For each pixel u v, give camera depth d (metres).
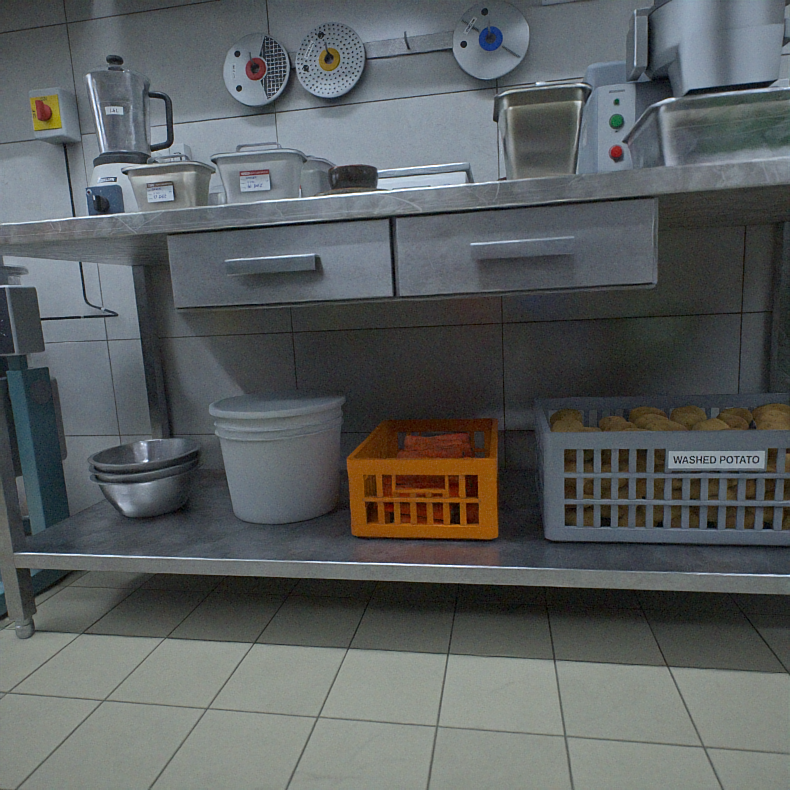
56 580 1.554
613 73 1.244
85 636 1.273
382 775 0.858
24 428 1.459
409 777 0.852
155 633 1.271
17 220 1.805
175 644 1.225
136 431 1.856
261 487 1.298
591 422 1.610
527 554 1.103
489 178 1.550
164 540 1.261
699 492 1.096
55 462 1.535
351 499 1.201
